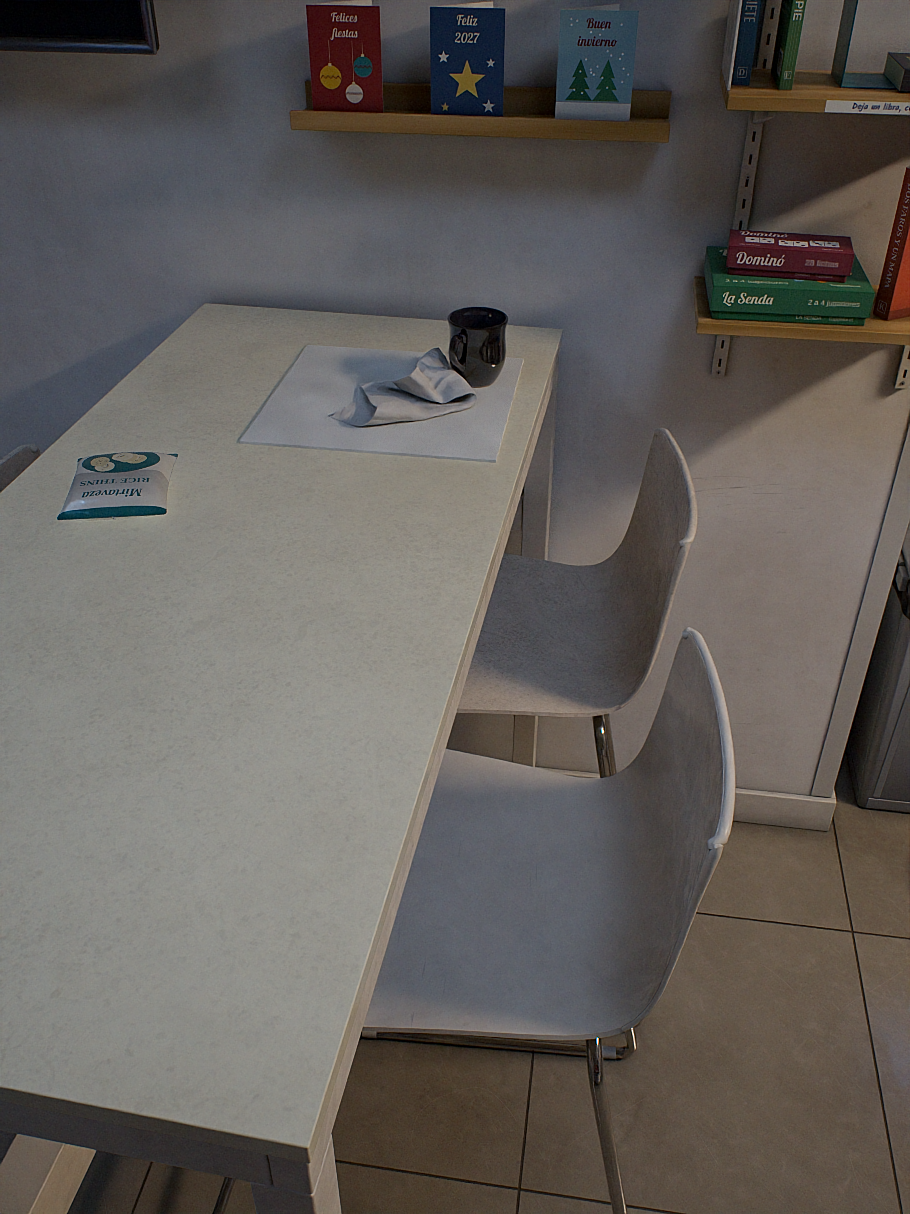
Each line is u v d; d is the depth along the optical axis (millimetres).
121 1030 744
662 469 1720
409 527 1278
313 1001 763
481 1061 1934
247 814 907
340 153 1719
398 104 1652
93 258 1883
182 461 1412
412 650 1087
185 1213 1723
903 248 1512
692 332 1798
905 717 2251
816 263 1542
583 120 1541
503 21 1496
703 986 2059
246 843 881
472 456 1414
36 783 937
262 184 1765
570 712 1607
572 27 1487
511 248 1764
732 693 2214
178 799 921
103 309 1936
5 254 1904
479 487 1356
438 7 1500
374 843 881
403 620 1129
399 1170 1779
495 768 1501
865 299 1528
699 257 1727
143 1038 739
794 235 1592
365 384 1587
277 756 964
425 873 1360
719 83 1581
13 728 994
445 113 1577
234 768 951
